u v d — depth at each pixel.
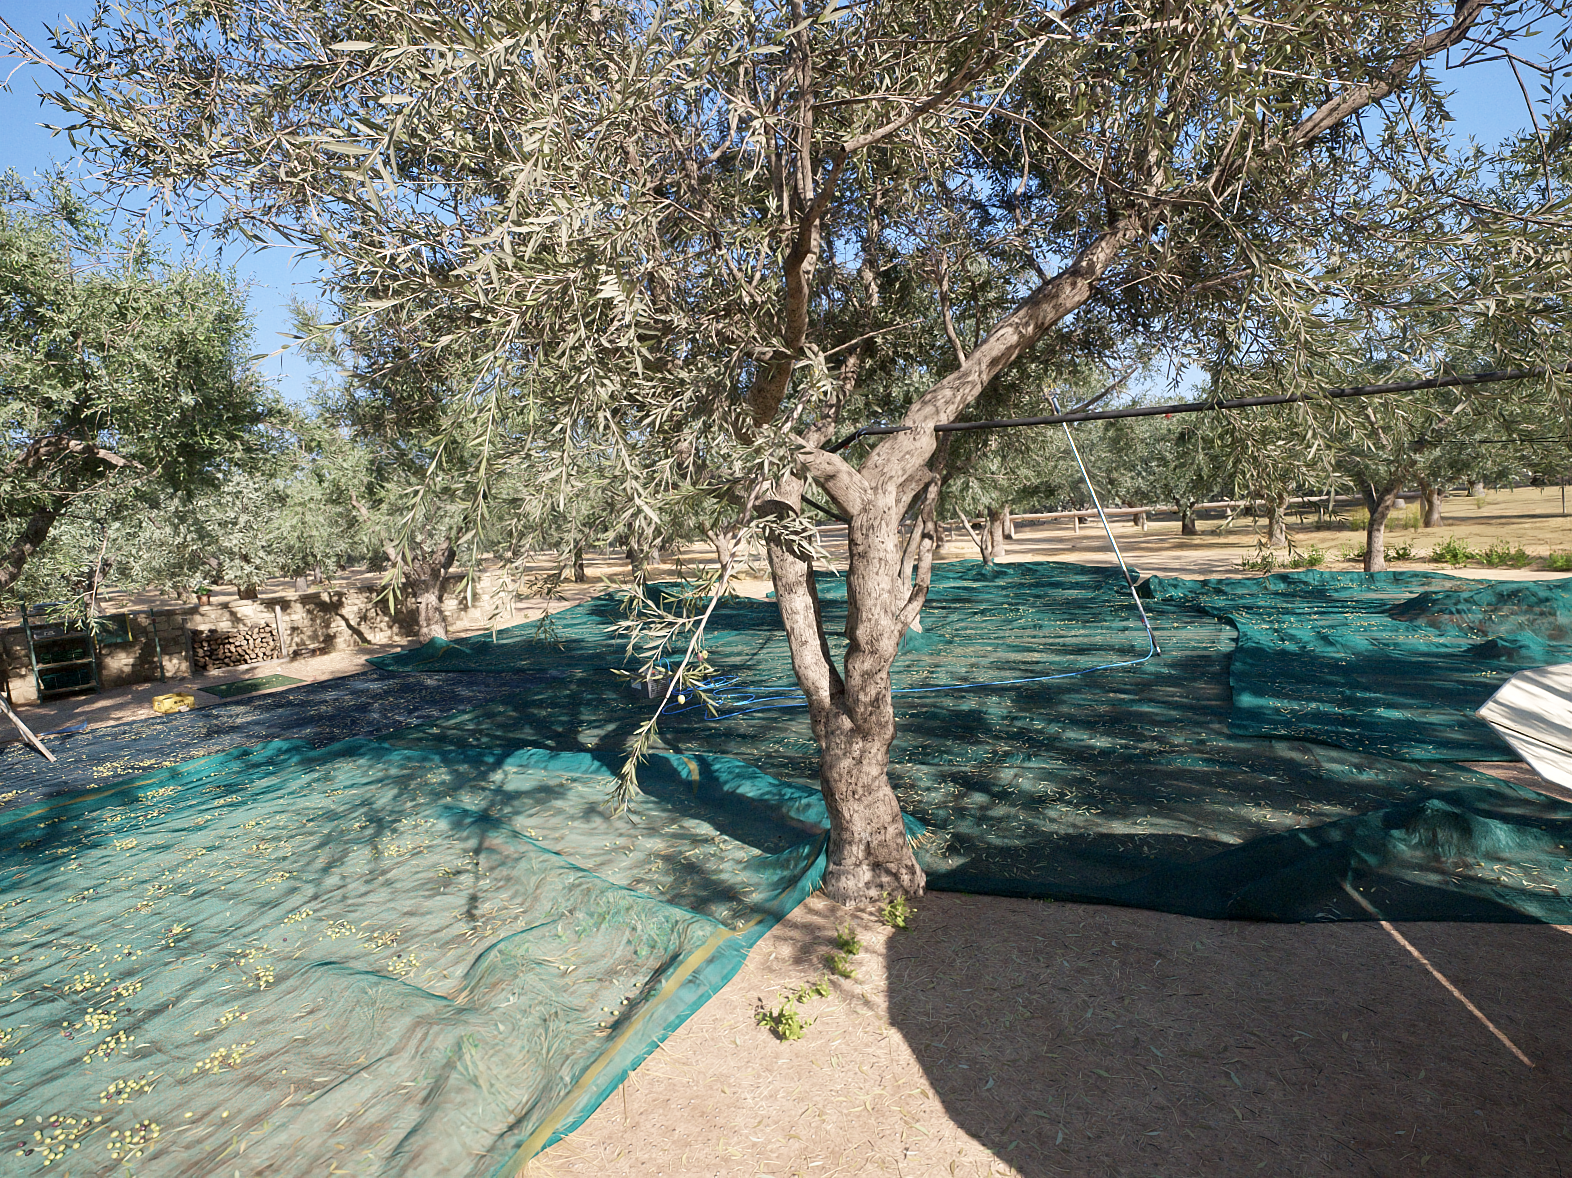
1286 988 2.723
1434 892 3.248
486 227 2.713
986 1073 2.433
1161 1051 2.469
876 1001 2.823
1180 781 4.659
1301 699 6.136
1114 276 3.135
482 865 4.225
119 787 6.064
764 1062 2.557
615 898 3.486
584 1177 2.160
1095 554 20.300
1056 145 2.002
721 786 4.989
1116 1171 2.050
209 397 5.419
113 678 11.282
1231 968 2.857
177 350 5.128
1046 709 6.412
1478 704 5.673
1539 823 3.783
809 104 2.041
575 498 2.360
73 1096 2.641
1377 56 2.502
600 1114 2.387
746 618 13.402
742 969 3.088
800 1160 2.161
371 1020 2.943
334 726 7.761
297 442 10.379
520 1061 2.602
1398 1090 2.243
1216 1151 2.088
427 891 3.982
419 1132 2.370
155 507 21.311
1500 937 2.917
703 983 3.016
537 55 1.189
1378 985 2.702
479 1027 2.785
